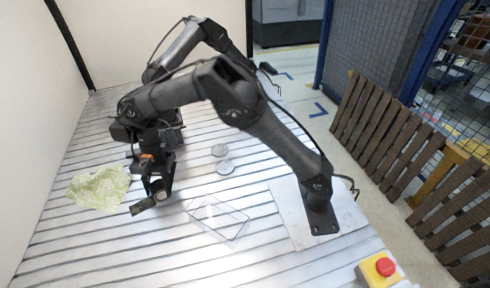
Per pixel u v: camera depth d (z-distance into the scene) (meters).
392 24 1.395
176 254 0.554
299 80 2.686
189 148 0.813
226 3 1.084
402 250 1.211
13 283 0.488
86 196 0.658
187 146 0.821
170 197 0.666
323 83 2.378
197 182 0.704
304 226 0.574
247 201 0.649
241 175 0.724
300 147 0.488
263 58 3.182
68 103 0.911
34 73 0.711
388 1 1.368
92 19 0.952
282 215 0.600
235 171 0.730
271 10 3.003
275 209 0.626
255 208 0.631
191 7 1.053
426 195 1.302
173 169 0.648
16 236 0.527
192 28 0.650
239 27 1.187
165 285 0.488
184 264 0.524
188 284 0.491
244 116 0.416
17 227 0.535
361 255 0.516
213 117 0.937
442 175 1.168
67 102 0.903
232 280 0.495
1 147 0.537
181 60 0.666
